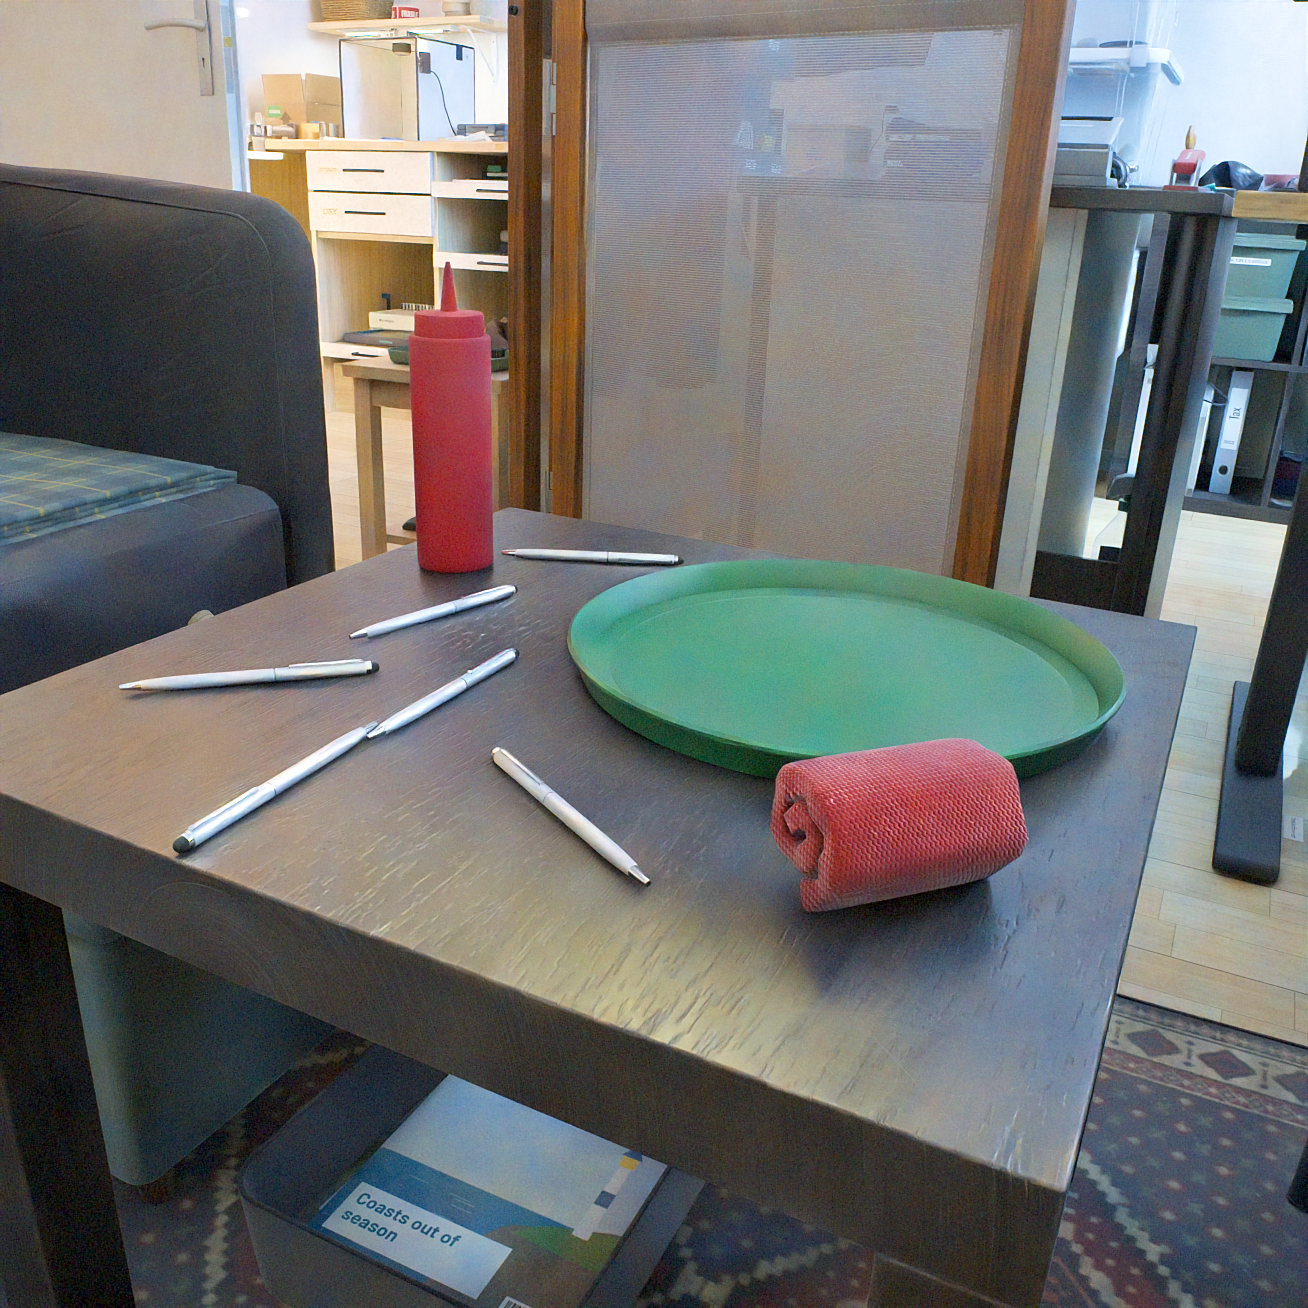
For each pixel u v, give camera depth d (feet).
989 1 3.911
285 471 3.817
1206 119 10.193
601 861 1.574
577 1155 2.895
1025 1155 1.106
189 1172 2.913
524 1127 2.977
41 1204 2.083
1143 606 4.849
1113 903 1.520
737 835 1.651
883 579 2.631
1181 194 4.101
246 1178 2.537
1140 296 9.656
